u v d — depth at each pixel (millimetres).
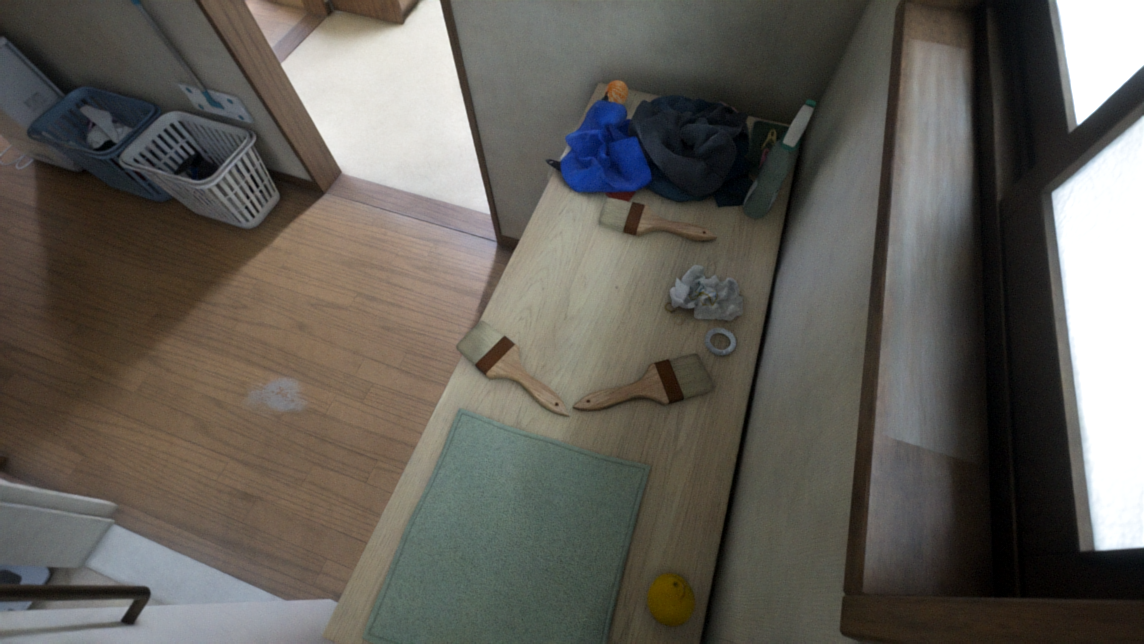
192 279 1936
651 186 1029
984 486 354
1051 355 340
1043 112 475
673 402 827
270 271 1951
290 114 1844
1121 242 323
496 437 803
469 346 869
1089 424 306
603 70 1198
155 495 1559
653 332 896
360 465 1599
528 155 1530
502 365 850
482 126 1492
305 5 2718
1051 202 397
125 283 1929
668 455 793
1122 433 284
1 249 2009
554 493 763
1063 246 372
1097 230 345
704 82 1138
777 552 522
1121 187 336
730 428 813
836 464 445
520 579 709
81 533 1434
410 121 2343
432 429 815
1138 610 161
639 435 808
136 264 1971
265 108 1761
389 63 2545
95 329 1836
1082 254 352
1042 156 457
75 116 2112
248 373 1750
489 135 1514
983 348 405
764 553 560
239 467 1598
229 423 1666
